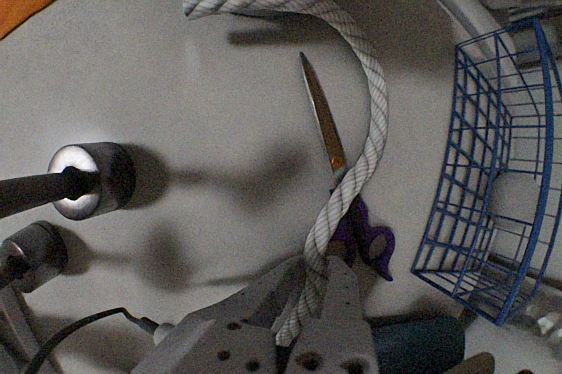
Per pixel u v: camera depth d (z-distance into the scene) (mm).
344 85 117
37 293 78
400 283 158
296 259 109
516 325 146
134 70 84
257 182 112
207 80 97
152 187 98
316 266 104
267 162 112
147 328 65
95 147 68
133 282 100
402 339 133
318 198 124
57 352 84
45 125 72
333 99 117
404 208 145
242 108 104
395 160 136
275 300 86
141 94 88
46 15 54
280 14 95
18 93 59
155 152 95
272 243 120
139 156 93
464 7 145
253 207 114
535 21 59
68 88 73
